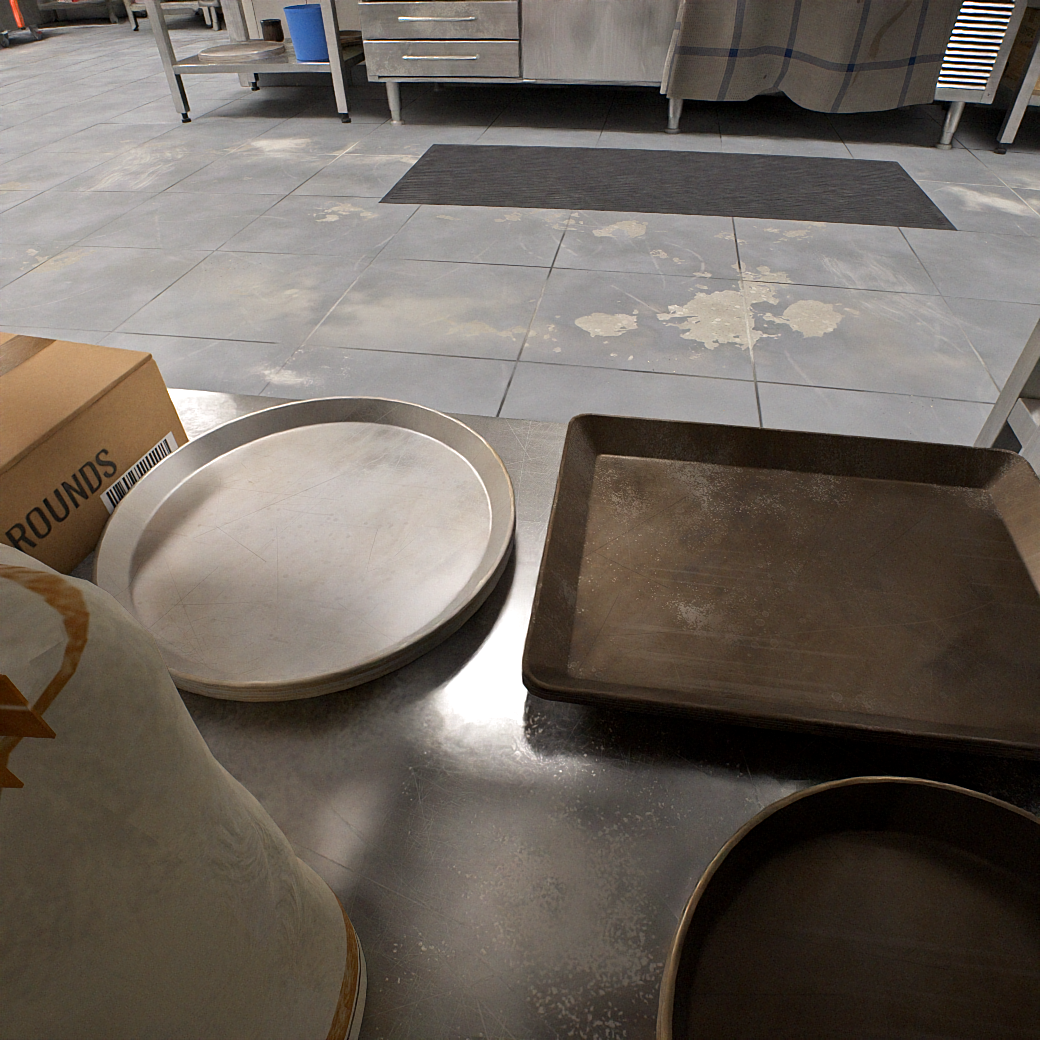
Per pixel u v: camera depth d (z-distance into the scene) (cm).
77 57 405.6
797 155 211.3
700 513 56.2
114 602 15.5
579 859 37.4
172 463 59.3
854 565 51.6
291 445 63.1
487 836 38.5
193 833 16.0
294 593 49.9
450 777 41.1
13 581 13.2
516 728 43.5
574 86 286.3
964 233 162.7
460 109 262.3
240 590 50.2
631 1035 31.4
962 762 41.0
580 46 211.2
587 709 44.4
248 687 42.0
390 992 32.9
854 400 109.2
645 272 146.3
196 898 15.9
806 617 48.0
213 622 48.0
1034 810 38.6
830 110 49.7
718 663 45.4
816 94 49.0
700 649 46.2
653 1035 31.4
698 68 49.8
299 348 124.7
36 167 221.7
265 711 44.6
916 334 125.2
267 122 255.1
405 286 143.1
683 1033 29.8
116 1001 14.0
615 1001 32.4
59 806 13.1
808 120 245.0
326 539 53.9
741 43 47.7
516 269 148.4
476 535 54.0
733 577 50.9
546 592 47.3
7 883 11.7
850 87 48.5
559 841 38.2
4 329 133.8
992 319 129.7
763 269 147.0
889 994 30.8
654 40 206.5
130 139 243.9
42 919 12.3
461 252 156.0
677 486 58.7
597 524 55.4
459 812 39.5
